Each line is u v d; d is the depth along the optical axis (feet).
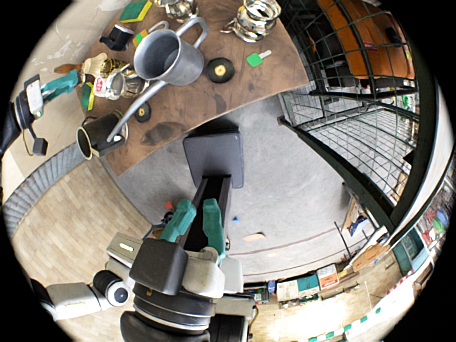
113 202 4.667
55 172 1.588
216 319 0.472
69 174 2.702
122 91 0.490
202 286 0.204
